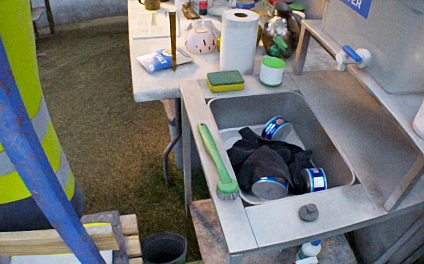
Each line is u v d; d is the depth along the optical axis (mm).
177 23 1423
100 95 2226
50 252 505
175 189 1667
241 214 667
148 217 1548
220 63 1106
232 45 1017
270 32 1155
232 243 617
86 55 2629
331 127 869
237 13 1004
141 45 1284
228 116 995
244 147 914
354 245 1431
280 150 891
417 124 558
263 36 1194
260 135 1012
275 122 934
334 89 1000
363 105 948
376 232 1202
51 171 349
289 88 991
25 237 463
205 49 1223
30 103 398
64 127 1991
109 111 2101
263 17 1338
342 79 1046
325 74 1062
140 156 1828
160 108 2133
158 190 1671
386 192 708
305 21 911
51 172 349
